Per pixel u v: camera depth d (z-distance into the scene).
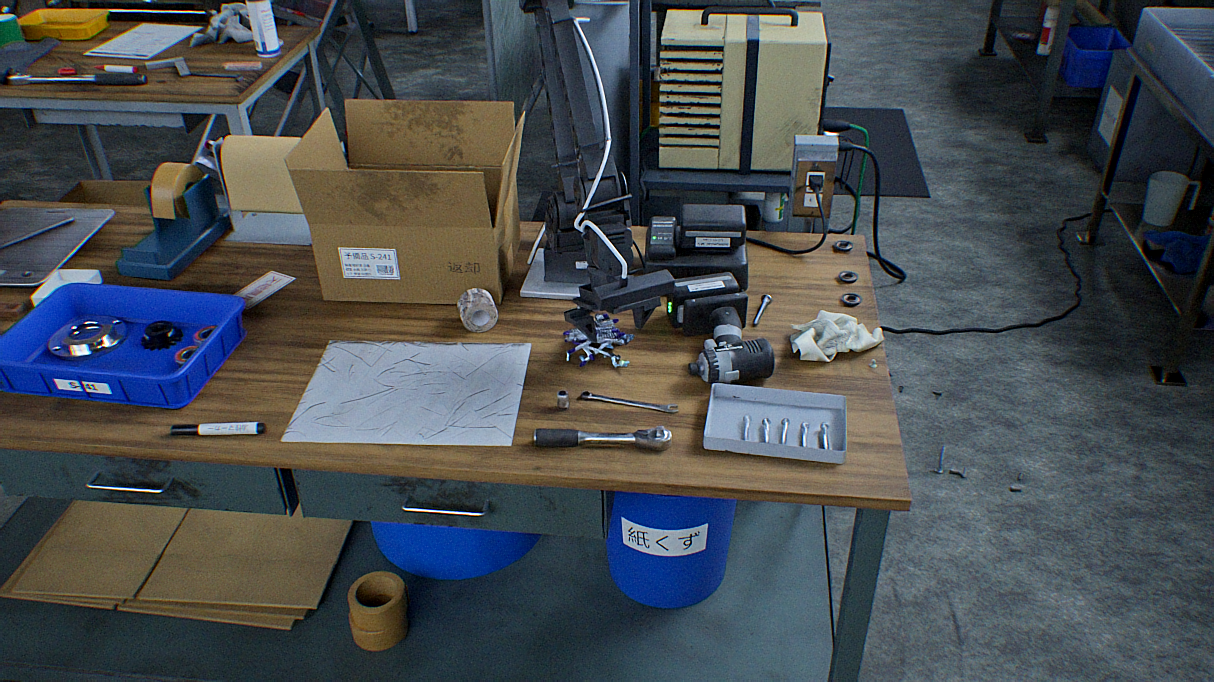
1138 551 2.443
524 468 1.483
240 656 1.953
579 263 1.861
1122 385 2.983
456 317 1.822
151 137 4.641
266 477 1.570
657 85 4.158
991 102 4.815
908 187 4.078
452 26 5.931
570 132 1.784
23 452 1.603
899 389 2.986
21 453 1.605
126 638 1.994
